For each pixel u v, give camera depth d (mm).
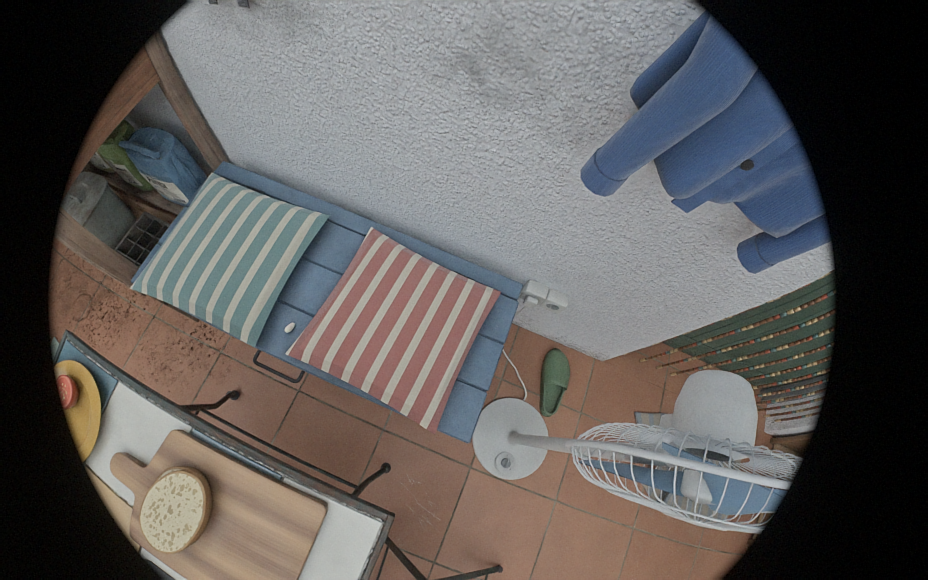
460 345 778
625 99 450
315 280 852
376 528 458
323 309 781
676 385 1340
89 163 1118
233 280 759
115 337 1155
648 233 659
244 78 695
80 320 1153
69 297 1174
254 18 541
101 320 1168
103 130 601
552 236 790
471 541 1078
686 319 858
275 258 795
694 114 299
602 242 738
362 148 775
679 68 323
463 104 569
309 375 1202
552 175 634
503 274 1036
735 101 290
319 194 1040
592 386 1301
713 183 388
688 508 1166
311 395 1181
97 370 476
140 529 395
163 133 896
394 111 641
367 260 819
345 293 785
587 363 1331
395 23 478
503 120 568
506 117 561
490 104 550
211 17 556
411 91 584
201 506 397
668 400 1315
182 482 403
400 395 726
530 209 739
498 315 874
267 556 413
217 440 473
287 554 417
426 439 1174
